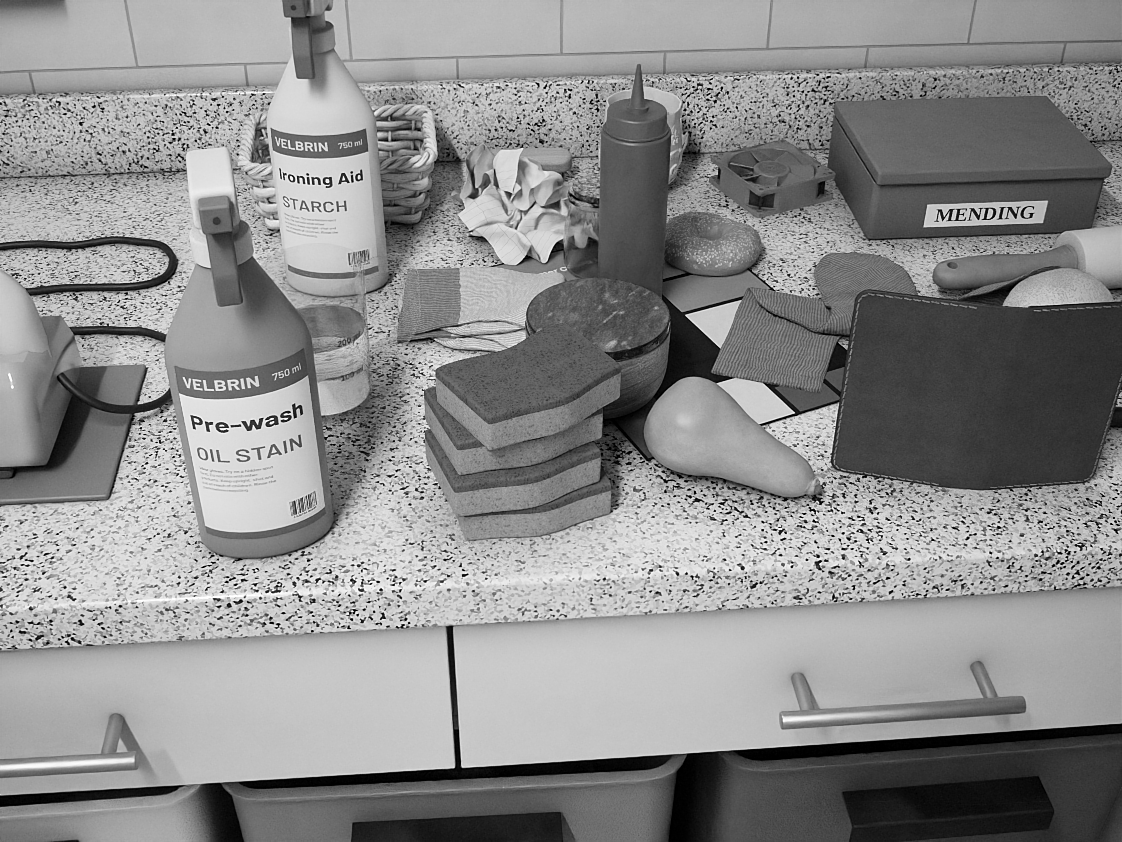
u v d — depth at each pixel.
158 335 1.061
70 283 1.136
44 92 1.268
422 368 1.034
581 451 0.863
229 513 0.833
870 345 0.869
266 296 0.766
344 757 0.944
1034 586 0.885
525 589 0.847
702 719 0.952
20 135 1.272
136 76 1.267
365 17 1.252
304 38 0.972
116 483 0.920
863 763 1.030
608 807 1.044
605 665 0.911
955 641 0.927
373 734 0.933
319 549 0.866
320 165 1.045
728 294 1.122
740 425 0.892
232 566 0.853
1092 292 1.001
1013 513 0.897
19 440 0.900
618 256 1.052
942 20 1.301
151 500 0.905
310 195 1.061
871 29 1.300
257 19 1.245
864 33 1.302
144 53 1.254
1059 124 1.237
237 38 1.254
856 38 1.305
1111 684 0.968
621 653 0.906
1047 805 1.043
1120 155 1.348
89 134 1.277
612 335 0.944
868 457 0.919
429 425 0.878
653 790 1.036
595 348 0.862
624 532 0.880
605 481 0.881
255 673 0.888
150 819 1.013
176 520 0.888
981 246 1.193
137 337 1.068
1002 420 0.881
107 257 1.172
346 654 0.885
